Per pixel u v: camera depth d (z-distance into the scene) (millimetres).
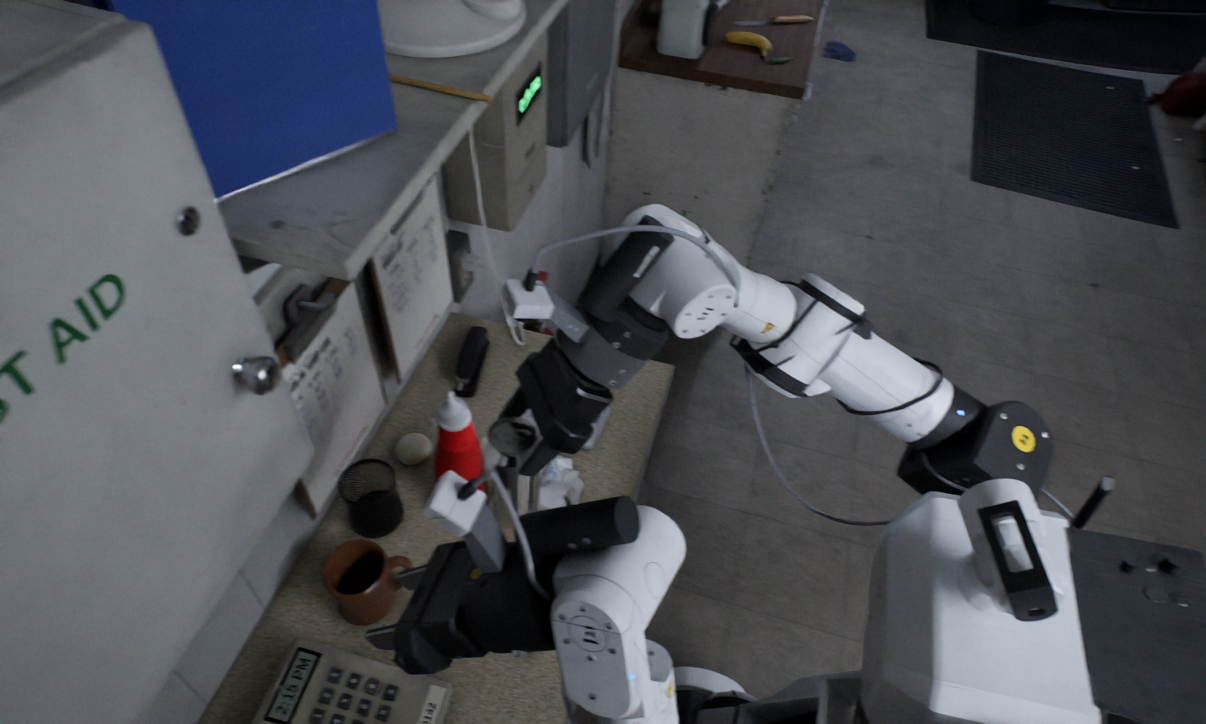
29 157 410
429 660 628
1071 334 2886
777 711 1222
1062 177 3607
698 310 652
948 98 4094
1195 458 2509
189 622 655
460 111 750
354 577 1106
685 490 2339
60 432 473
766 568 2175
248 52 579
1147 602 740
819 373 887
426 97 766
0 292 412
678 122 2464
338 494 1215
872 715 799
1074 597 747
